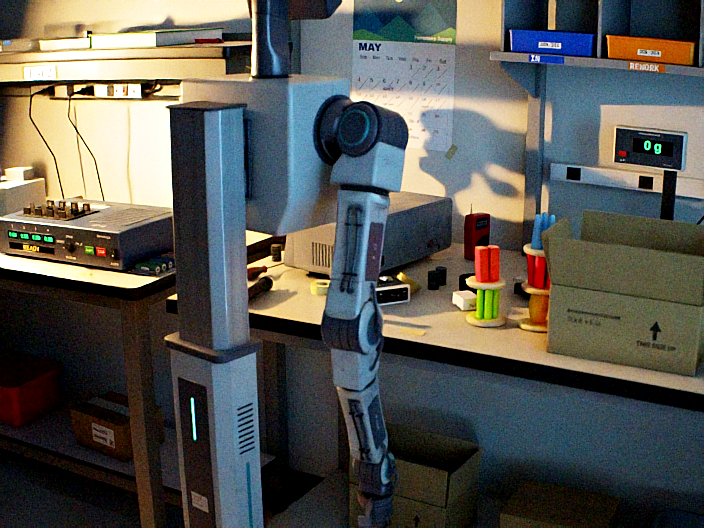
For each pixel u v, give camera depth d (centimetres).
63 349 345.4
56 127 313.8
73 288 226.5
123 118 299.1
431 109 250.5
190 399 178.8
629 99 225.6
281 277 225.4
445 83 246.3
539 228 185.2
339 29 255.0
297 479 311.7
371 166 160.6
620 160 218.4
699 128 219.9
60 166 318.3
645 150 214.8
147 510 246.4
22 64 266.0
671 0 212.6
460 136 249.4
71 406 331.8
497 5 232.9
